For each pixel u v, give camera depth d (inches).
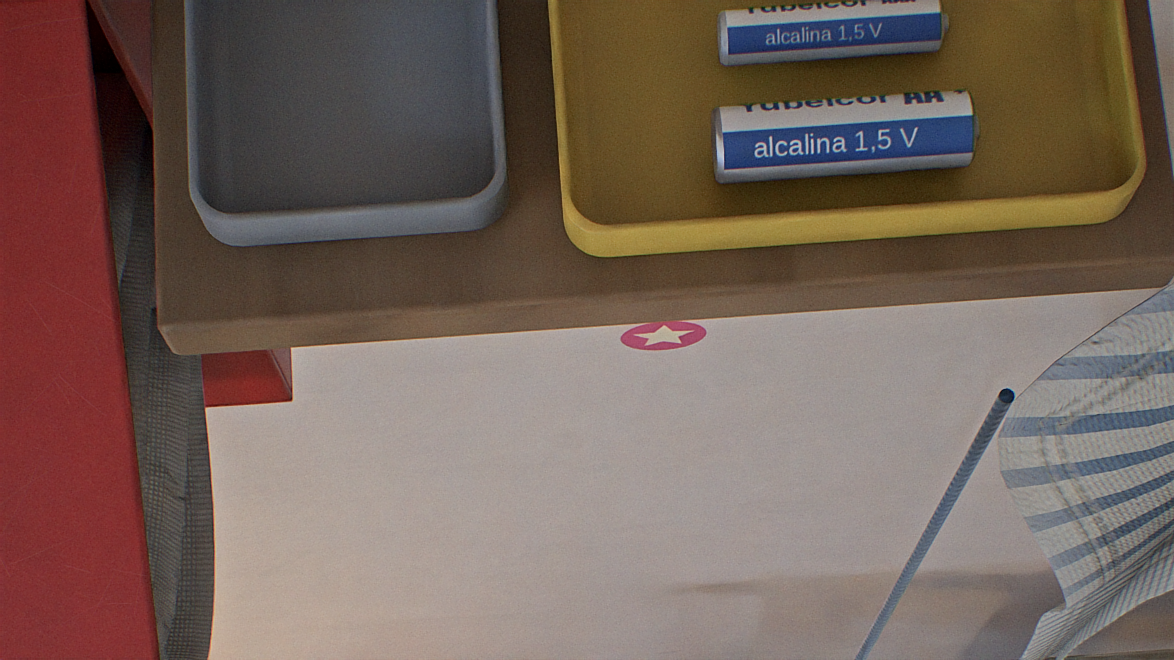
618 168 16.54
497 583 47.80
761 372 34.54
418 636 52.80
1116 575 26.30
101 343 17.03
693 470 39.90
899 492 42.47
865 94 16.66
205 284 16.44
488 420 36.05
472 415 35.72
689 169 16.53
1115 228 16.45
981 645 59.08
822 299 16.64
